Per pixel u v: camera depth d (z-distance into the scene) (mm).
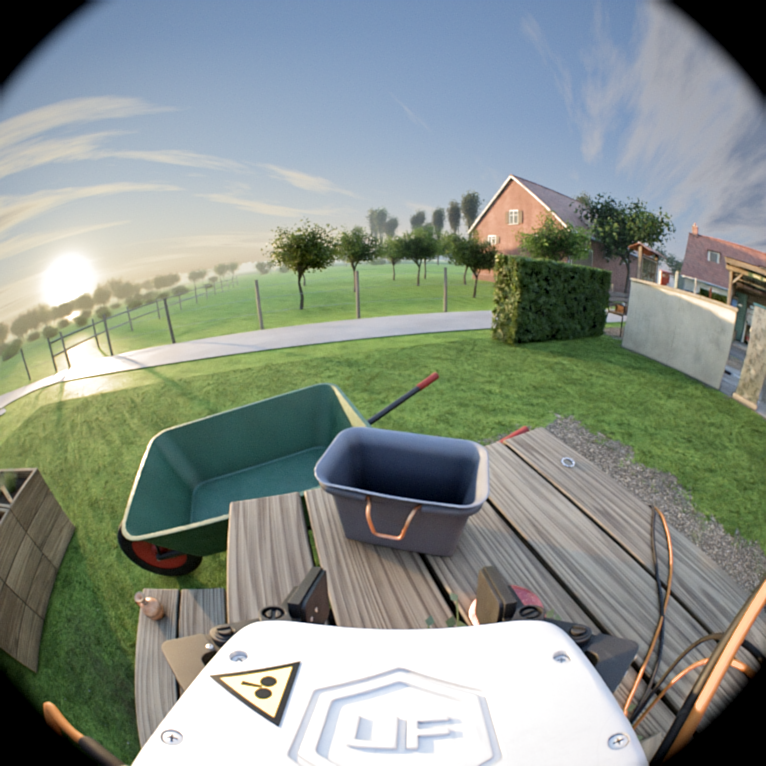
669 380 2598
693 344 2576
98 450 1646
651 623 175
